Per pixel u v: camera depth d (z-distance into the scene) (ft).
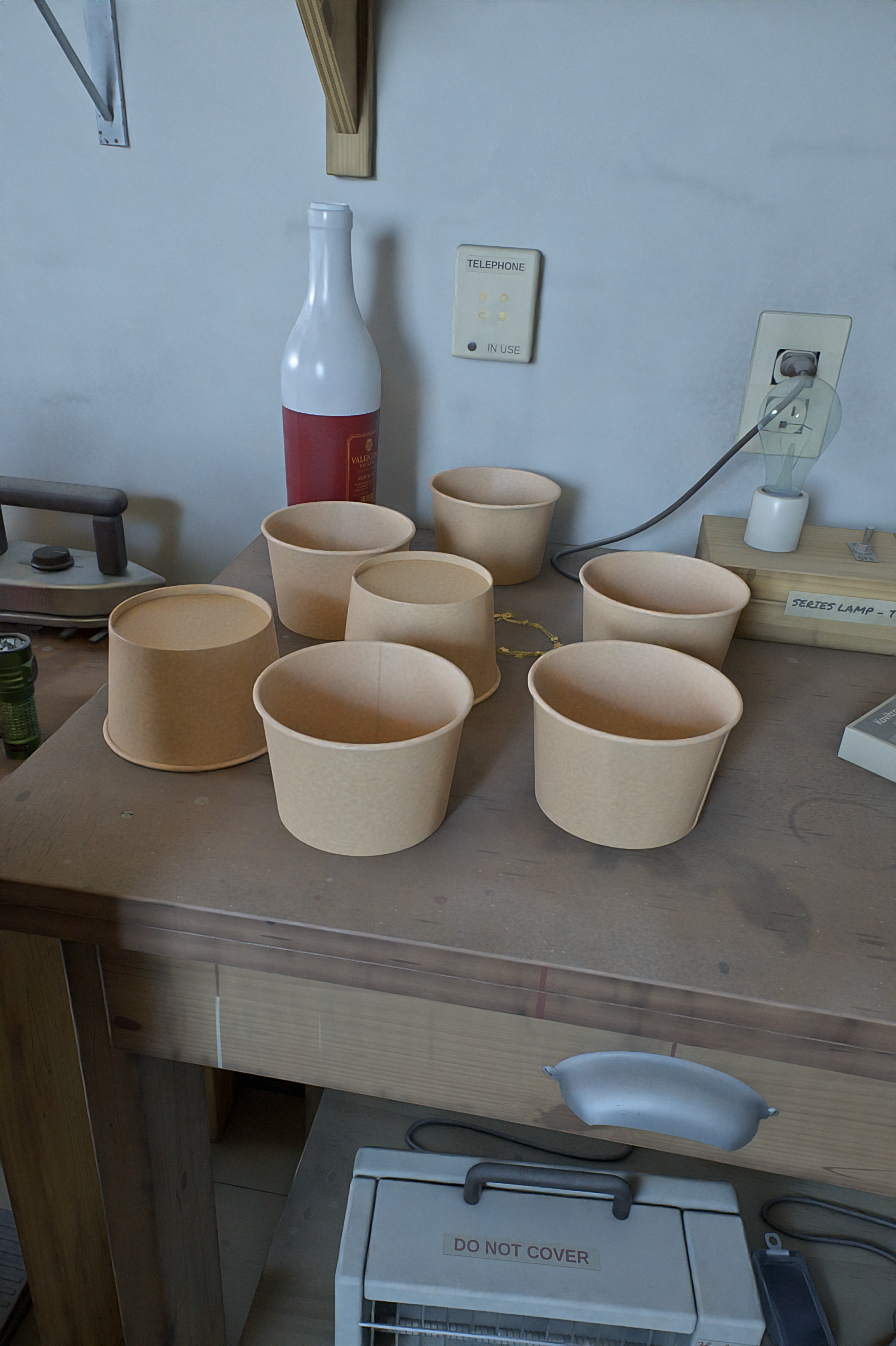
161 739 1.821
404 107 2.618
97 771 1.827
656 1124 1.555
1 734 2.424
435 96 2.594
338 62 2.378
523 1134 3.653
